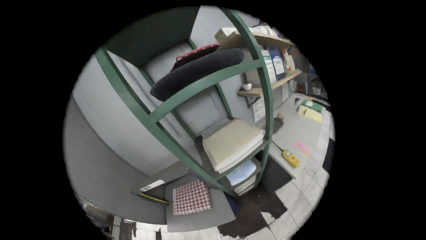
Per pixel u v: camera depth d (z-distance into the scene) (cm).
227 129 36.9
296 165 23.8
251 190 89.1
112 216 134.2
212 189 54.7
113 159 42.2
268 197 66.2
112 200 23.3
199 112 50.3
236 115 57.8
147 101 38.3
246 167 48.1
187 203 50.5
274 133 50.0
